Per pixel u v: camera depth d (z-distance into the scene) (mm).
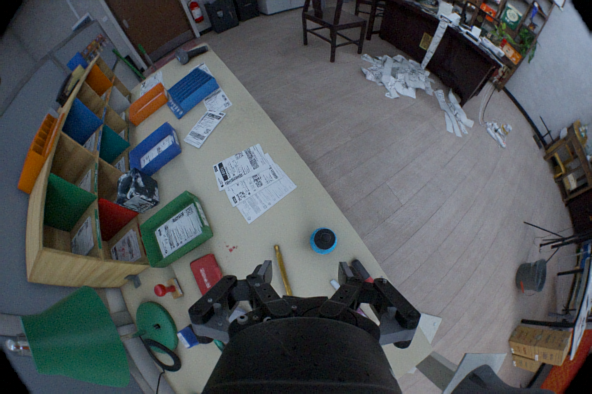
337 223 386
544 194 980
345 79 1560
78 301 86
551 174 1034
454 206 1100
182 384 260
